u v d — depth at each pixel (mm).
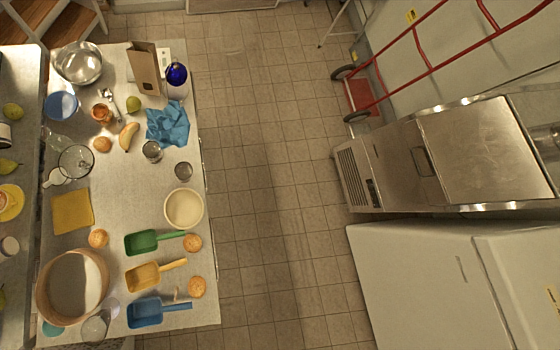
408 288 1221
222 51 2083
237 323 1541
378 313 1435
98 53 992
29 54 982
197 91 1977
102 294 736
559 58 1040
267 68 2044
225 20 2171
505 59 1207
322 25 2169
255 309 1563
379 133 1328
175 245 833
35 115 911
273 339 1520
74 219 842
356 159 1519
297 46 2106
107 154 916
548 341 788
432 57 1538
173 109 952
